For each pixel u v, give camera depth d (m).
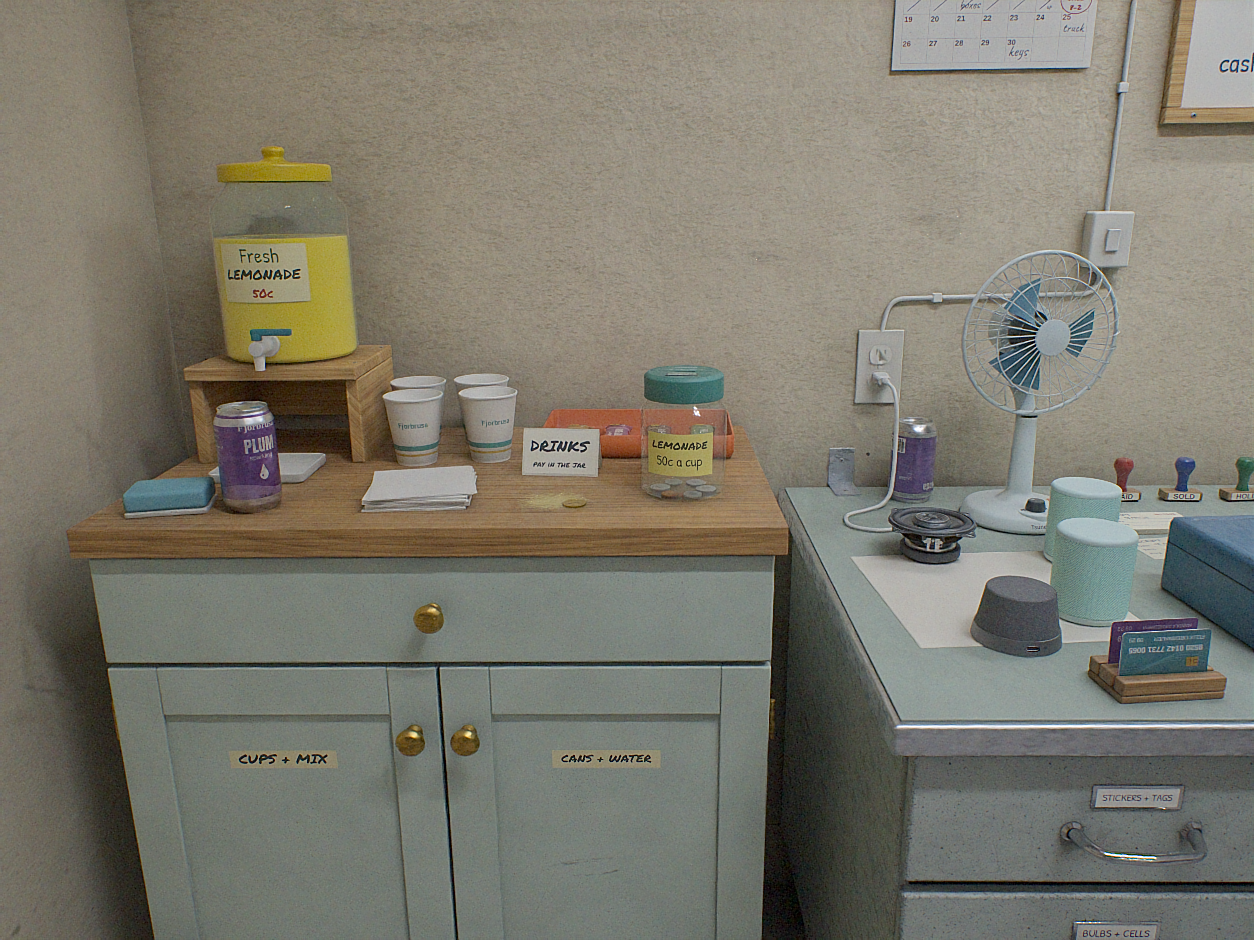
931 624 1.039
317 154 1.418
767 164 1.413
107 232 1.316
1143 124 1.390
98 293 1.293
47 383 1.180
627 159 1.413
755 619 1.093
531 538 1.059
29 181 1.148
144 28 1.374
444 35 1.371
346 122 1.405
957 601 1.095
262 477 1.103
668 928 1.220
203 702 1.133
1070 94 1.380
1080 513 1.163
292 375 1.276
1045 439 1.521
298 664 1.129
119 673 1.124
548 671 1.115
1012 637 0.967
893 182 1.417
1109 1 1.346
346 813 1.180
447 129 1.406
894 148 1.404
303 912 1.221
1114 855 0.850
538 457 1.255
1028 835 0.892
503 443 1.312
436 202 1.434
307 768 1.163
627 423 1.480
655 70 1.379
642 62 1.377
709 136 1.403
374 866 1.200
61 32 1.214
